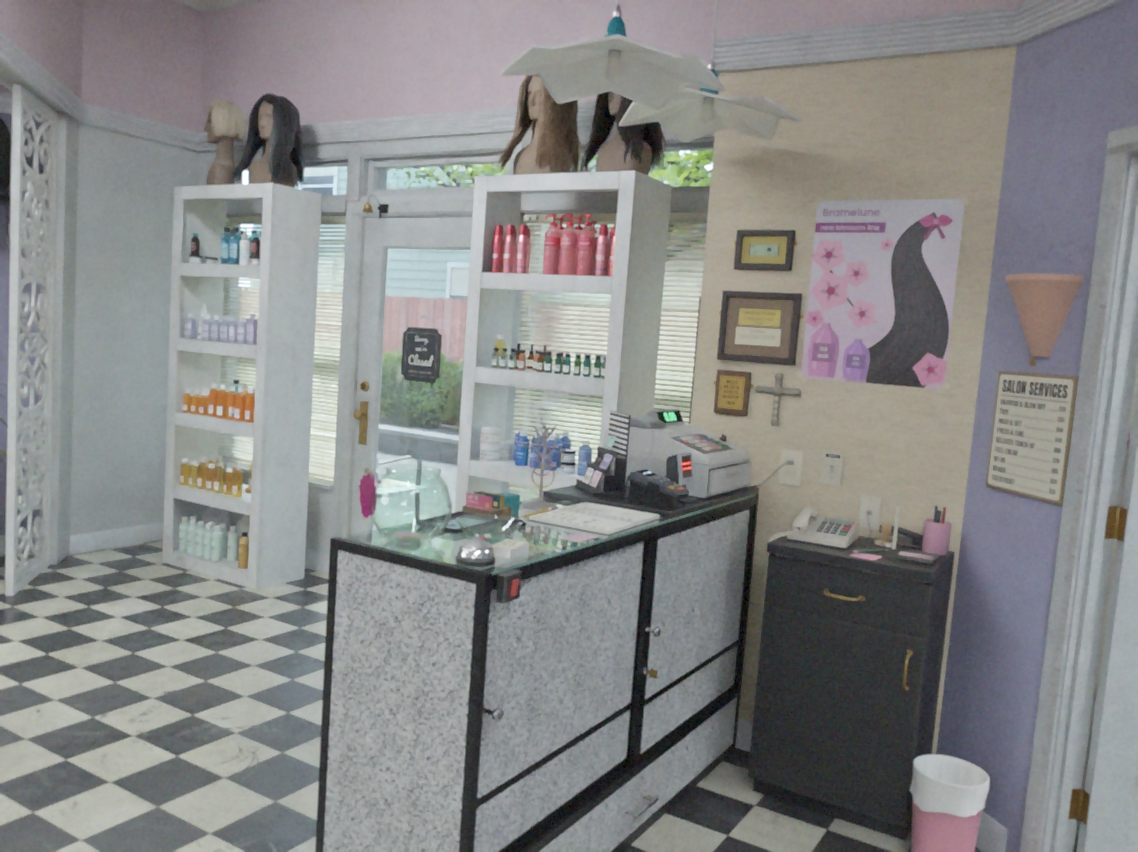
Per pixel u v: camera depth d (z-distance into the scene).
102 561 5.357
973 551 2.976
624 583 2.514
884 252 3.123
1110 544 2.568
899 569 2.769
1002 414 2.858
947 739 3.056
